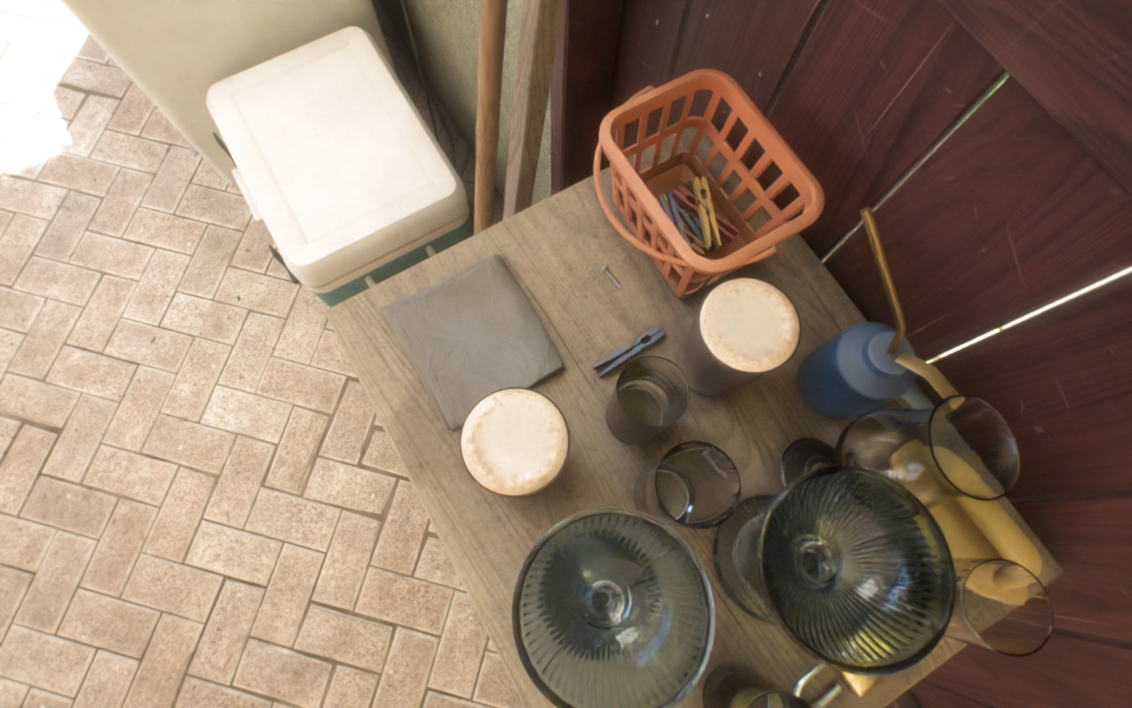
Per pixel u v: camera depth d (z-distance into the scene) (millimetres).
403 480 1352
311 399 1400
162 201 1551
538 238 643
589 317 617
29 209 1537
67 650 1234
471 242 641
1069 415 476
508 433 456
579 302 622
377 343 605
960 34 404
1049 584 591
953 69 420
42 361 1417
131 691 1215
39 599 1262
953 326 536
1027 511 569
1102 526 501
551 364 589
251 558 1293
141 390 1400
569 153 986
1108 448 460
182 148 1603
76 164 1579
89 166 1578
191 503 1326
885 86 476
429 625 1260
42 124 1615
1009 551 476
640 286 629
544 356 591
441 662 1239
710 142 684
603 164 1071
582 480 567
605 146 530
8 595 1263
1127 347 409
